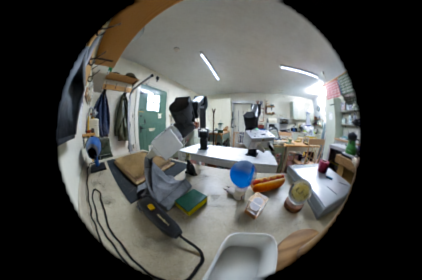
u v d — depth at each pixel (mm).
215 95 3829
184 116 229
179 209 191
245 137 375
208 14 402
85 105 227
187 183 295
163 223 109
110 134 962
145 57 1066
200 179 360
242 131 3795
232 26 591
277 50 805
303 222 61
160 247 63
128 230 67
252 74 1901
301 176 206
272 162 419
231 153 627
